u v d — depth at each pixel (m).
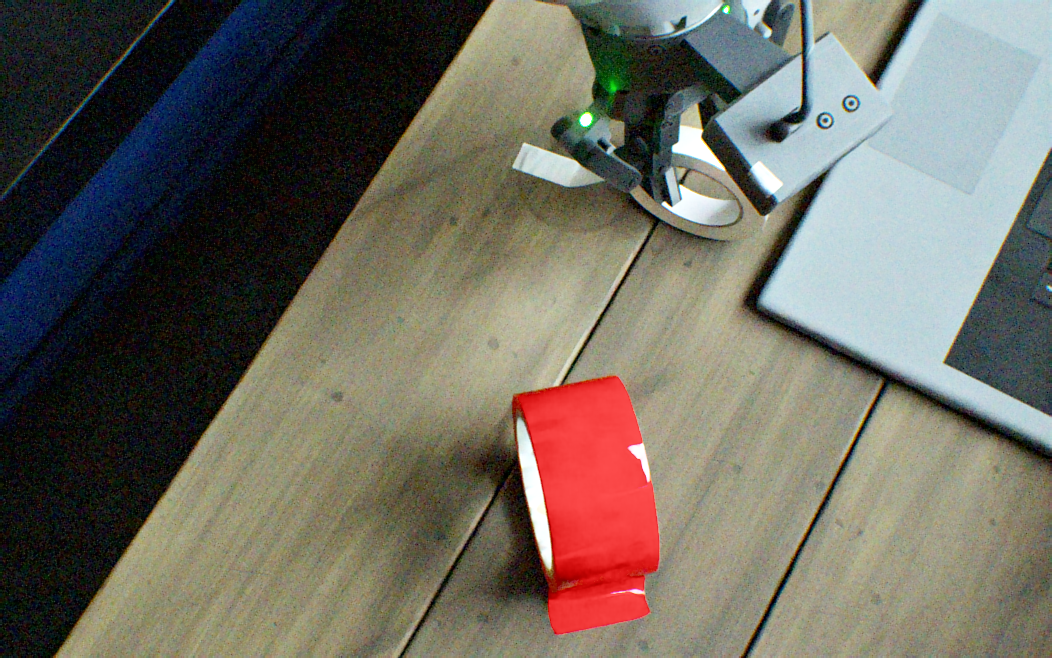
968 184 1.040
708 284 1.030
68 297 1.611
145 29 1.602
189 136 1.677
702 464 0.988
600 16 0.805
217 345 1.834
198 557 0.962
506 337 1.015
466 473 0.983
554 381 1.005
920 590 0.963
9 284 1.615
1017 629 0.956
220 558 0.962
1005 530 0.977
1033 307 1.010
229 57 1.710
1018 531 0.977
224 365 1.826
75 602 1.729
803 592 0.961
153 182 1.658
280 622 0.949
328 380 1.003
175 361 1.827
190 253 1.874
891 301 1.010
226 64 1.707
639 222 1.044
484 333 1.015
